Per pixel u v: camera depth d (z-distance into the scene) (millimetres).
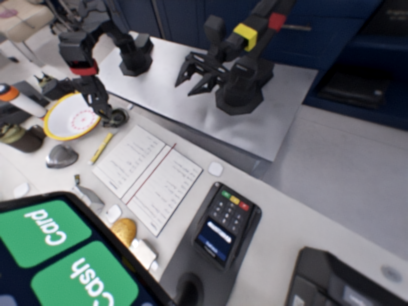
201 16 1210
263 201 433
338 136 1212
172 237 435
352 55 1196
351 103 1154
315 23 912
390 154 1119
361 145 1165
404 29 865
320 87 1270
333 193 1072
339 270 277
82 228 122
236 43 502
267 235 402
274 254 387
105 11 623
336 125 1247
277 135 673
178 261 407
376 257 365
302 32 971
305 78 767
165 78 944
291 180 1136
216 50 458
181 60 984
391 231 968
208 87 482
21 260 93
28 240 102
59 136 601
